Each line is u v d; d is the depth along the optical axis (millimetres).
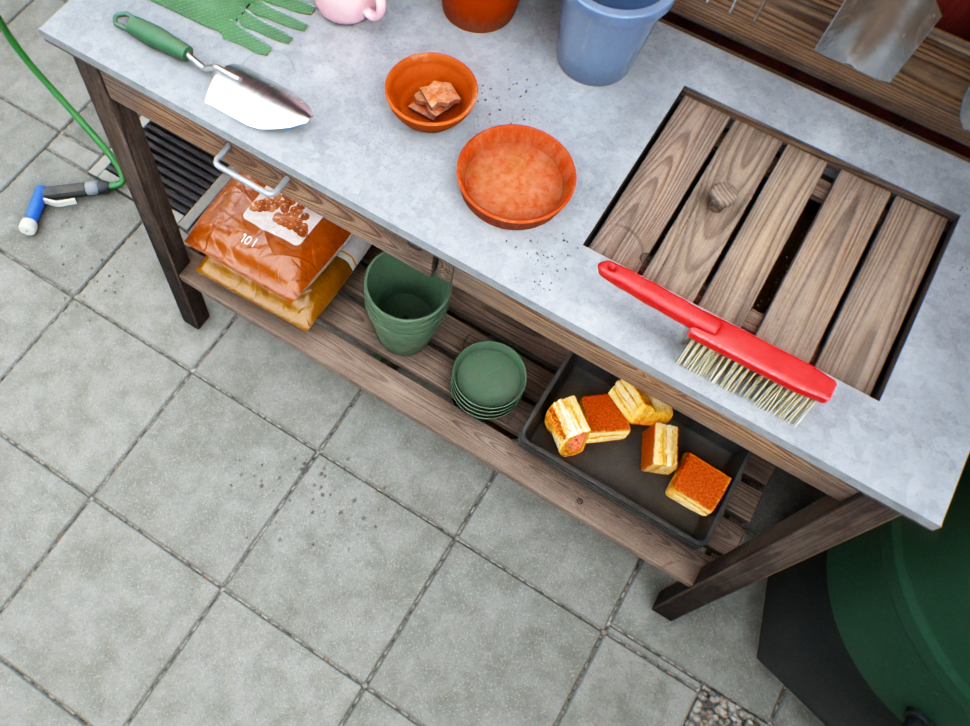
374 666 1698
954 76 1055
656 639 1722
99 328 1989
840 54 1069
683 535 1481
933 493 931
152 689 1682
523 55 1174
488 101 1141
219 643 1712
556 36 1188
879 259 1060
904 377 986
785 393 941
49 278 2041
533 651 1710
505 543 1797
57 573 1764
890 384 982
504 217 1061
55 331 1985
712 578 1438
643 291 945
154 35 1146
